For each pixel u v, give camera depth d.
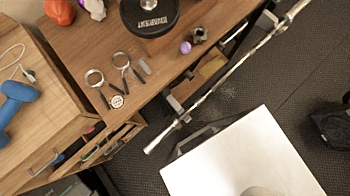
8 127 0.390
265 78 1.331
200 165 0.386
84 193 0.984
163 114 1.275
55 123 0.390
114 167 1.186
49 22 0.486
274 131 0.402
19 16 0.485
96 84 0.414
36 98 0.392
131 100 0.420
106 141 0.892
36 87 0.414
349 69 1.335
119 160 1.197
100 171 1.138
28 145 0.378
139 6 0.353
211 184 0.376
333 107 1.122
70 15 0.454
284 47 1.397
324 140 1.192
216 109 1.276
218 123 0.860
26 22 0.508
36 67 0.428
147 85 0.430
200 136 1.227
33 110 0.399
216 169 0.383
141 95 0.423
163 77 0.434
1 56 0.435
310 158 1.173
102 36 0.470
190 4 0.413
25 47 0.443
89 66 0.447
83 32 0.475
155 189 1.144
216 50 1.266
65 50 0.461
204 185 0.376
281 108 1.267
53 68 0.441
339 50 1.379
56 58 0.527
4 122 0.355
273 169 0.381
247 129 0.405
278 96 1.291
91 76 0.439
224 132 0.404
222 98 1.297
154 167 1.180
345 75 1.323
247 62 1.370
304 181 0.373
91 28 0.477
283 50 1.390
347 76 1.321
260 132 0.402
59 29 0.479
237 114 0.561
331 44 1.395
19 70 0.426
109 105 0.418
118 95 0.424
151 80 0.433
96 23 0.481
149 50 0.410
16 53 0.439
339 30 1.427
